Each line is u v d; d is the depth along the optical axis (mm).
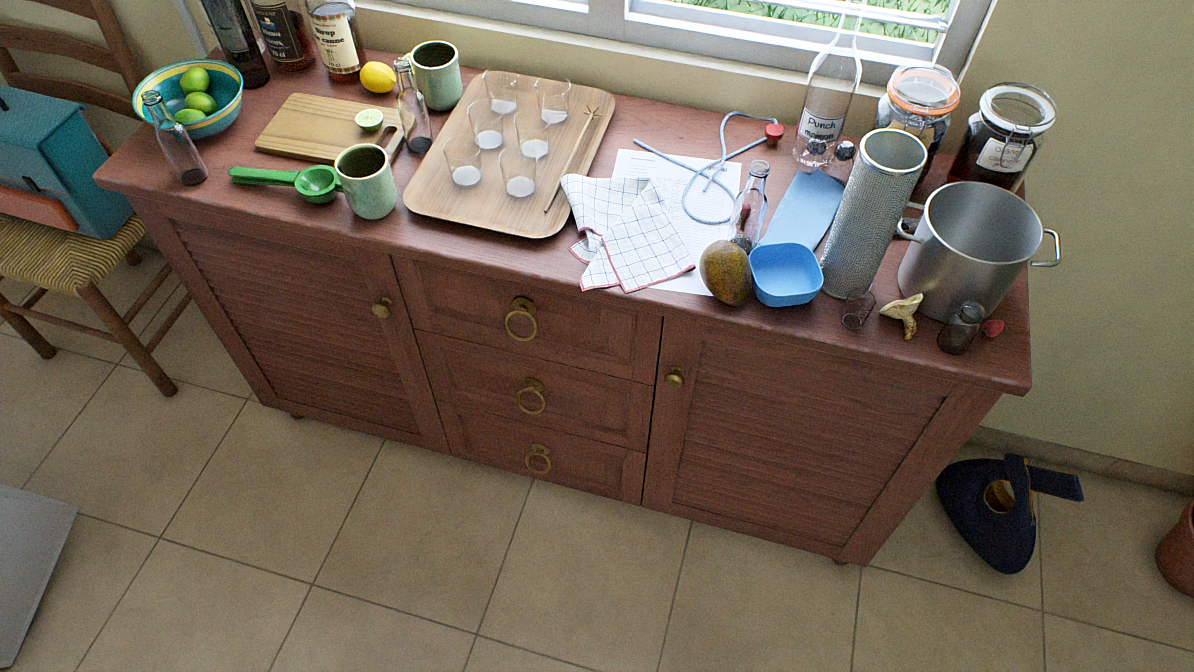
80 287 1738
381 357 1601
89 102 1863
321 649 1727
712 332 1222
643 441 1556
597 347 1351
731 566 1836
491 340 1420
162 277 1972
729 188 1306
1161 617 1770
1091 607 1783
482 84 1447
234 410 2078
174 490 1946
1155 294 1497
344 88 1458
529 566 1836
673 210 1277
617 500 1810
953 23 1233
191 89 1374
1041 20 1164
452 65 1350
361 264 1344
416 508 1919
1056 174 1356
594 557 1848
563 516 1907
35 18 1761
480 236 1243
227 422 2057
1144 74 1184
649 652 1725
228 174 1324
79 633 1747
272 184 1288
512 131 1385
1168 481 1916
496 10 1448
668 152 1358
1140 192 1338
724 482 1612
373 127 1345
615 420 1532
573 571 1829
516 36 1443
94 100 1849
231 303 1590
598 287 1176
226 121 1341
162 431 2041
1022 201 1092
